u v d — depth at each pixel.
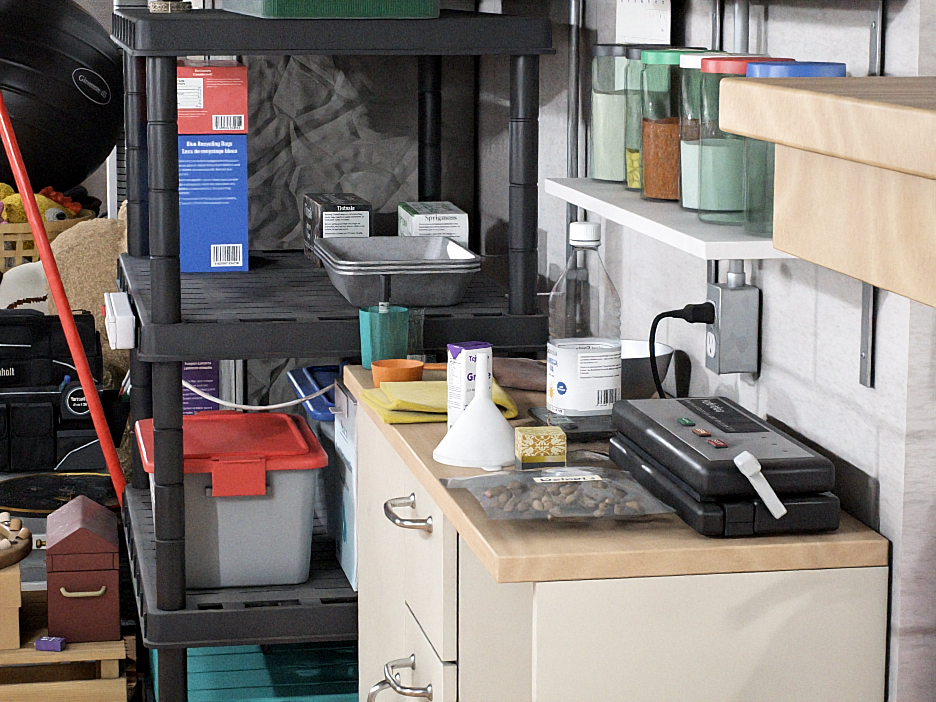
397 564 3.047
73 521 3.994
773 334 2.716
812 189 0.722
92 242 5.697
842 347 2.484
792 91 0.703
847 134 0.655
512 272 3.462
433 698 2.792
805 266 2.596
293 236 4.446
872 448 2.403
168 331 3.357
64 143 6.535
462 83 4.448
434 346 3.432
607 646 2.310
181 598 3.444
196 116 3.894
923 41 2.248
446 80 4.444
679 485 2.423
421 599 2.861
